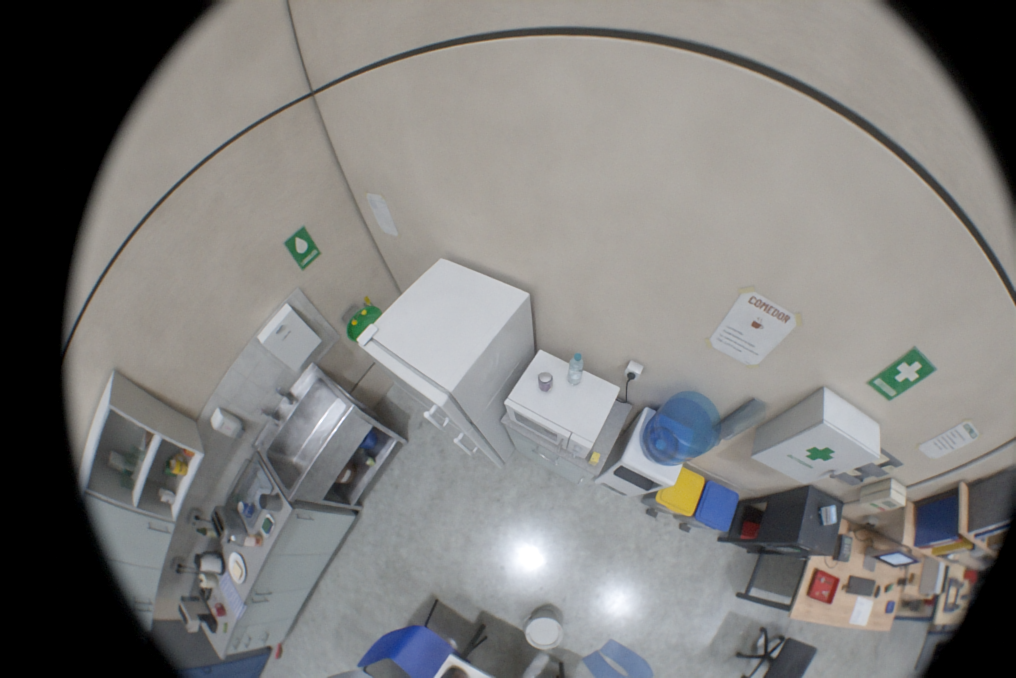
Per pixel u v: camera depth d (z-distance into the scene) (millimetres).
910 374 453
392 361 1056
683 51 333
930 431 458
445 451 2274
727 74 327
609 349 1313
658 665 1327
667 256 784
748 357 879
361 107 782
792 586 1510
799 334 686
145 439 434
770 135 377
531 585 1740
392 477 2131
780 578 1579
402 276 1916
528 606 1650
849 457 681
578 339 1385
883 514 910
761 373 895
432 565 1781
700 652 1342
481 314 1167
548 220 911
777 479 1358
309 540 1357
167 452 619
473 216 1069
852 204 353
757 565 1589
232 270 877
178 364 686
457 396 1046
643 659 1371
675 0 241
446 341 1099
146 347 475
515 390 1354
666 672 1281
